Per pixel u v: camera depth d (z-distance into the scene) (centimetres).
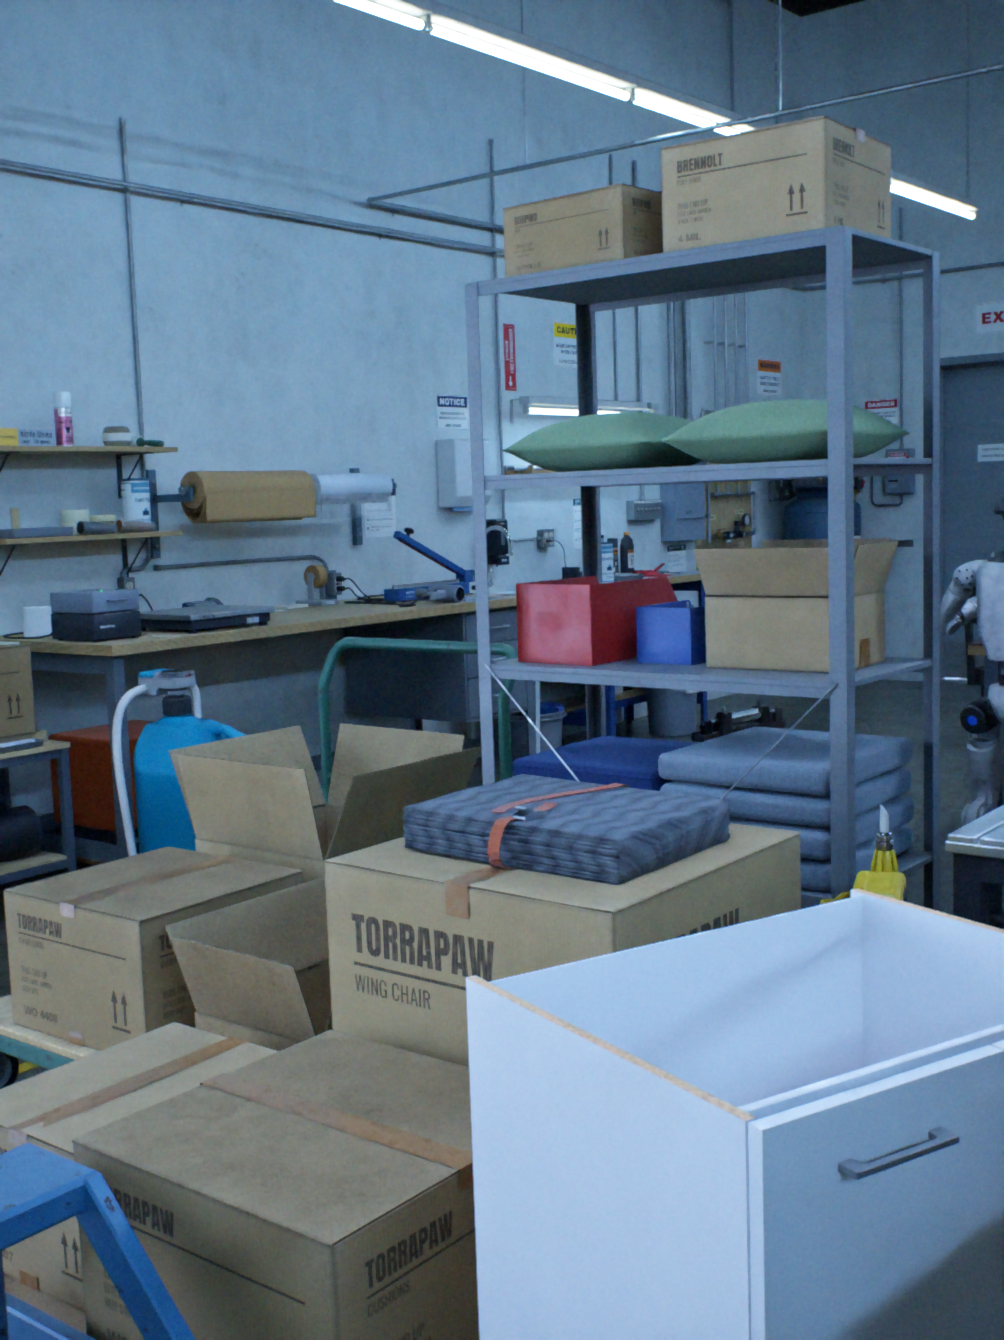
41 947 319.8
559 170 808.7
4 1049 327.7
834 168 282.5
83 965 311.1
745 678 294.7
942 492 1005.3
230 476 595.7
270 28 640.4
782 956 185.2
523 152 783.1
